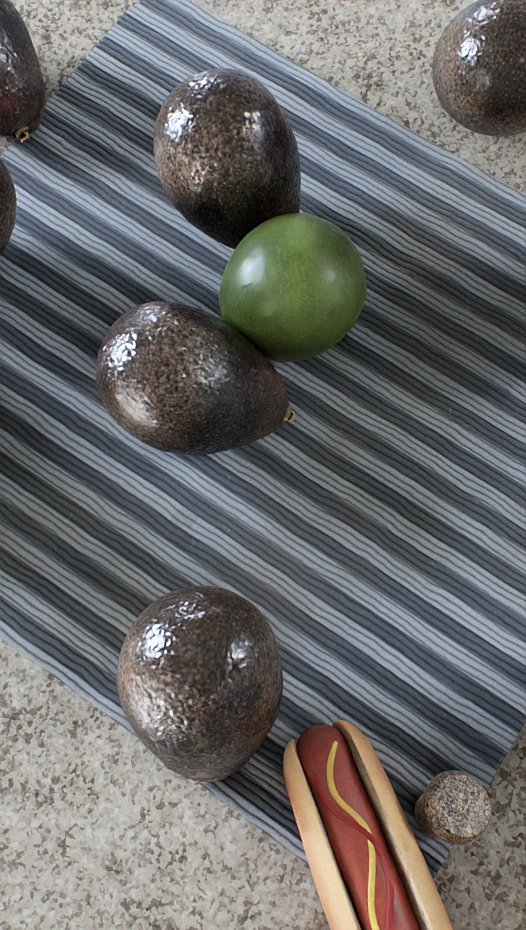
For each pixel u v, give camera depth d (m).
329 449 0.562
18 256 0.600
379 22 0.649
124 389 0.500
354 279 0.528
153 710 0.445
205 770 0.470
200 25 0.646
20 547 0.548
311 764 0.484
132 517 0.552
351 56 0.642
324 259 0.518
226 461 0.561
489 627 0.532
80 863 0.504
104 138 0.623
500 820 0.508
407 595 0.538
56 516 0.553
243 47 0.641
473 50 0.545
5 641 0.537
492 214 0.604
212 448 0.524
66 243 0.602
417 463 0.559
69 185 0.613
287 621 0.534
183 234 0.603
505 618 0.533
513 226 0.602
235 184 0.531
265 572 0.542
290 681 0.525
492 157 0.620
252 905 0.498
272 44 0.646
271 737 0.517
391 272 0.594
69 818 0.511
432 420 0.566
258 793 0.509
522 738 0.519
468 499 0.553
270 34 0.648
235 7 0.654
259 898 0.499
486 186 0.610
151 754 0.519
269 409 0.531
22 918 0.498
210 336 0.507
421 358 0.578
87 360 0.580
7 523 0.552
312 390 0.573
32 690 0.529
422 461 0.559
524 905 0.497
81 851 0.506
